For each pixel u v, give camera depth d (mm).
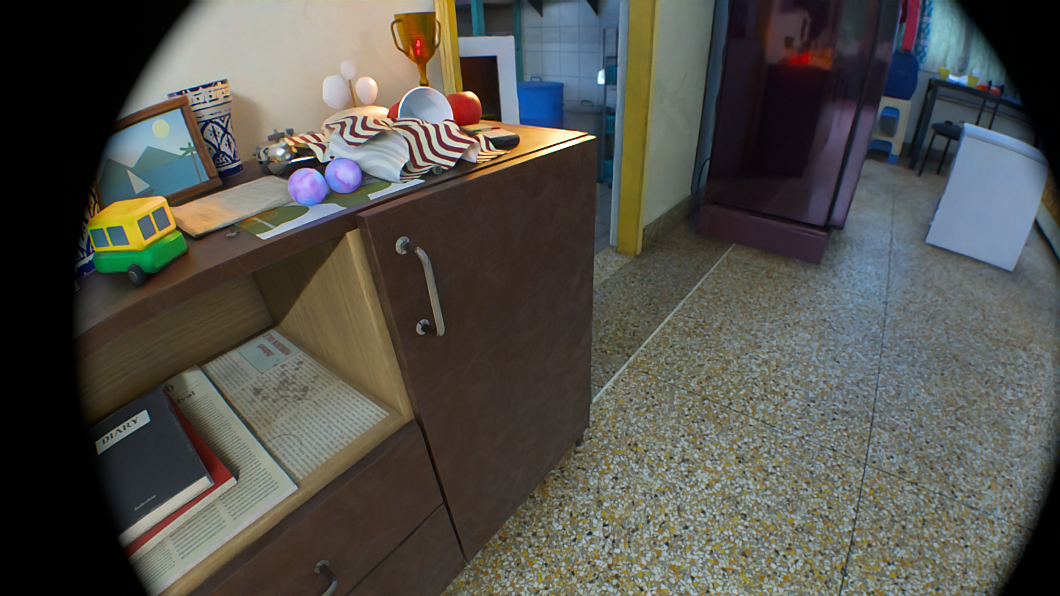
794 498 943
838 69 1482
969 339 1424
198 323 602
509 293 605
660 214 2029
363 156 442
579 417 963
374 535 531
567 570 823
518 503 848
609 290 1694
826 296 1659
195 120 442
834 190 1703
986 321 1519
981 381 1240
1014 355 1343
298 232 359
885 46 1356
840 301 1629
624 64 1594
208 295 604
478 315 565
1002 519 847
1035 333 1451
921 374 1276
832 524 885
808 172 1723
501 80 999
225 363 618
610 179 2633
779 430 1108
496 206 527
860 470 996
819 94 1561
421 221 442
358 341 509
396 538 570
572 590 791
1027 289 1739
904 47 1459
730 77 1714
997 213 1815
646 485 980
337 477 475
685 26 1627
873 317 1539
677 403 1192
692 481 987
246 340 666
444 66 832
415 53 656
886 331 1466
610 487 977
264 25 552
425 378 522
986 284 1764
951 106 3420
